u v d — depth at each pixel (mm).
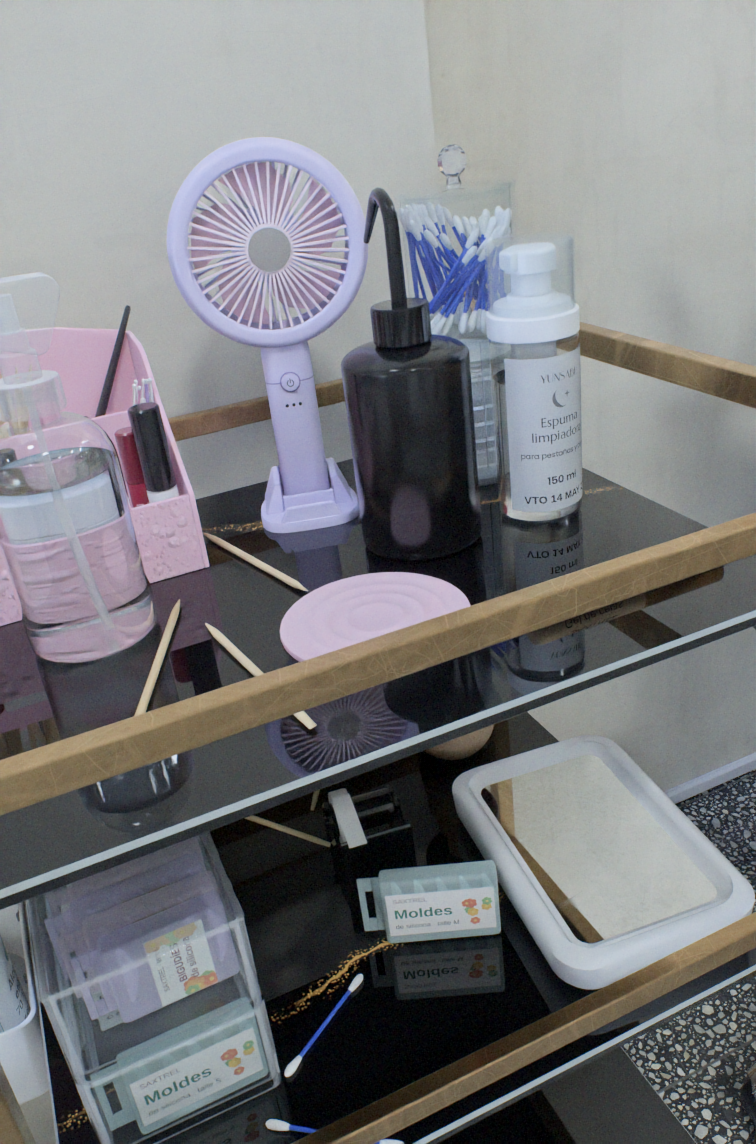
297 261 522
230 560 545
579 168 846
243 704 319
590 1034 520
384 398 471
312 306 550
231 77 593
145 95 577
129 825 348
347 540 551
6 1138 343
